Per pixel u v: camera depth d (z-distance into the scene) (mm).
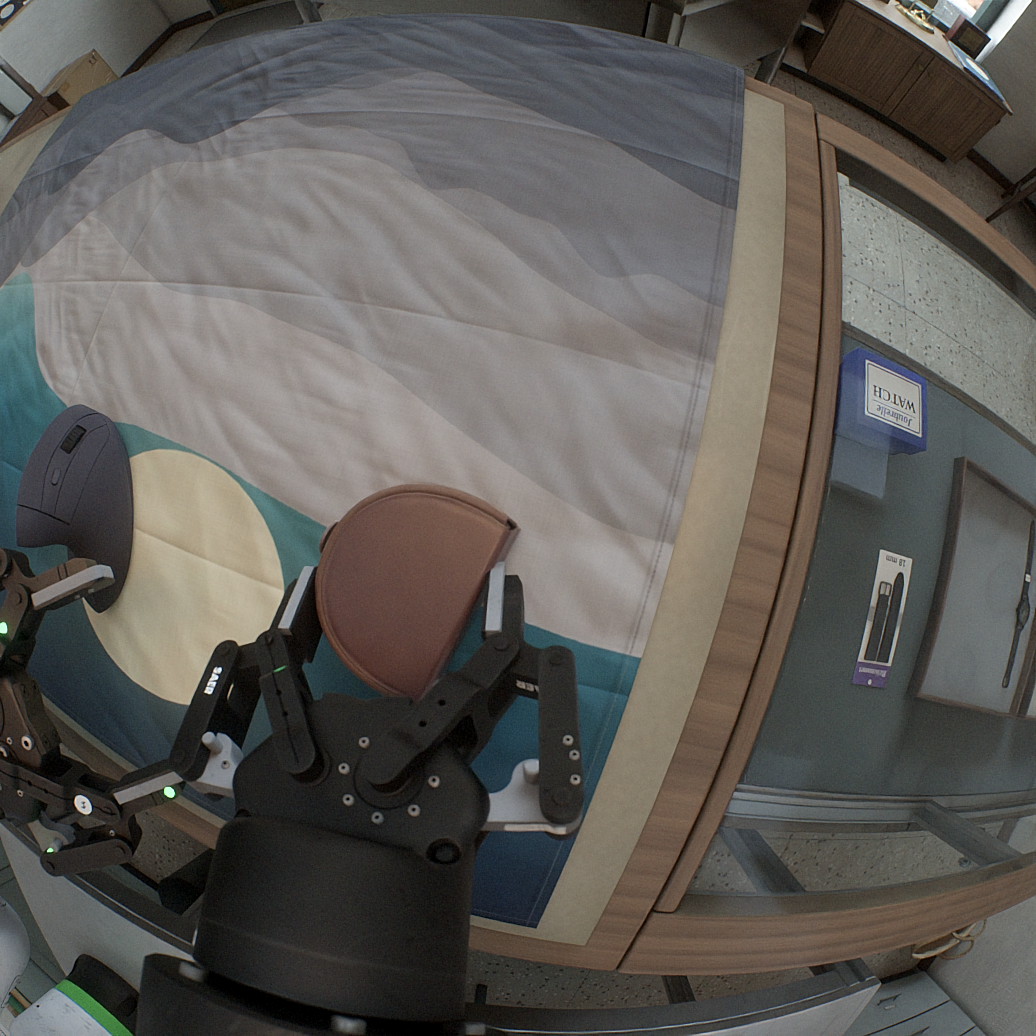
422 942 88
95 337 242
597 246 234
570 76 242
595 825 222
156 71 262
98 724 230
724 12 446
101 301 244
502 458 230
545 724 144
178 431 236
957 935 768
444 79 244
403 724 141
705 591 226
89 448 204
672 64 241
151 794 150
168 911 326
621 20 470
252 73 252
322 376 235
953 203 233
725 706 225
